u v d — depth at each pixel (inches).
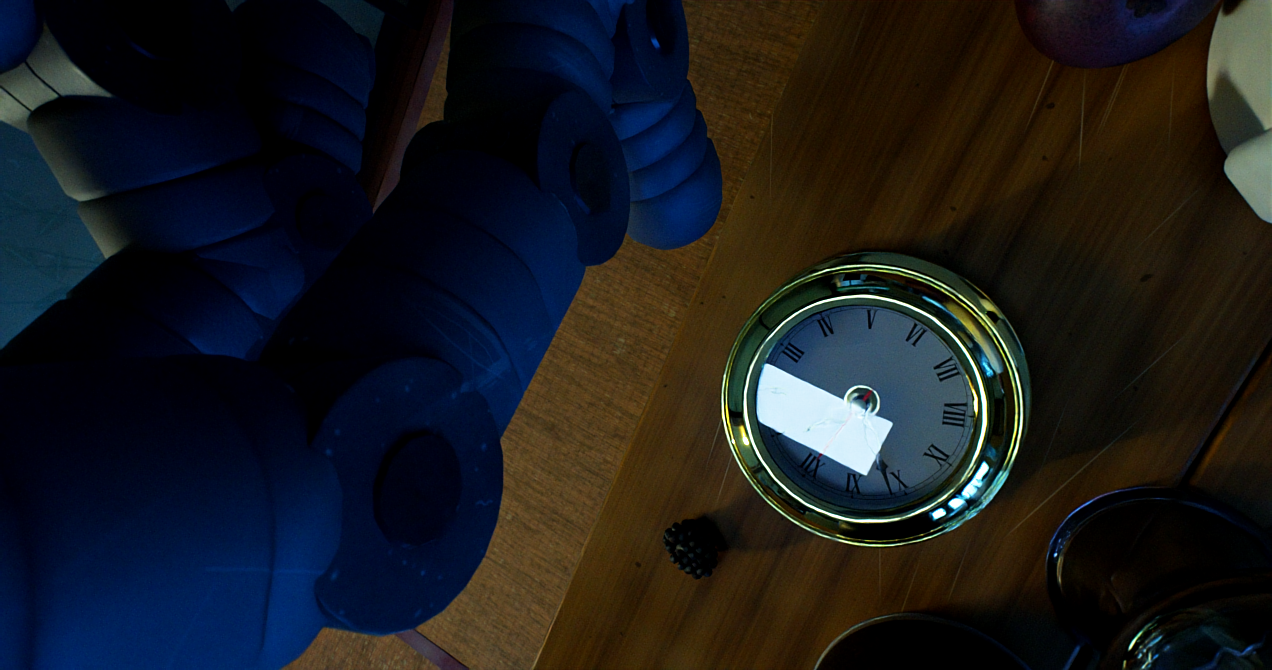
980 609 12.13
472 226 2.28
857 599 12.79
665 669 14.09
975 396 9.85
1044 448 11.72
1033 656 11.89
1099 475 11.49
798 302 10.65
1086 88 11.40
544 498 46.22
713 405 13.59
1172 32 9.70
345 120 3.63
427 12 48.05
